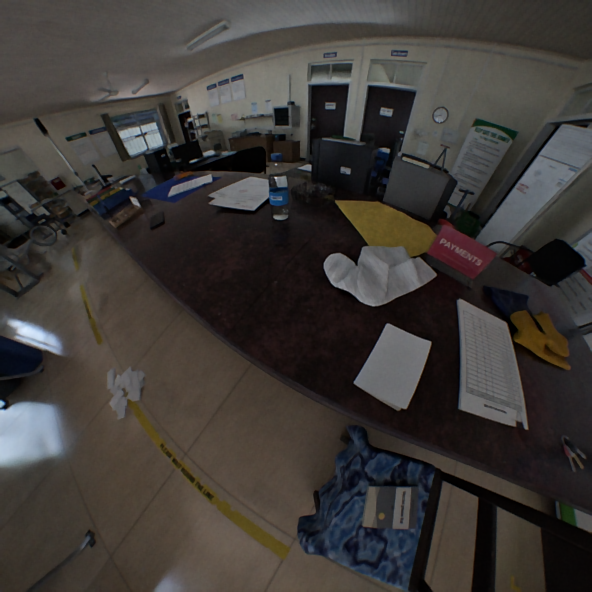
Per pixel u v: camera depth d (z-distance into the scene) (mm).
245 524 513
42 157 2028
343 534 303
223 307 373
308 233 531
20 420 572
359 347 320
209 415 886
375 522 312
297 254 472
